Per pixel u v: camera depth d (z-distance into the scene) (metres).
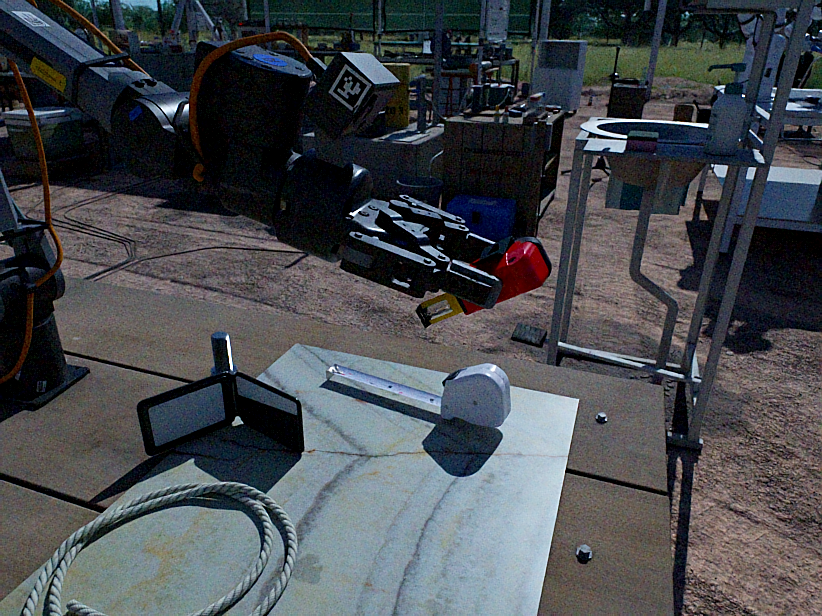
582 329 2.419
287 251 3.198
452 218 0.491
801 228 3.076
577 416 0.661
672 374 1.799
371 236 0.411
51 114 4.570
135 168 0.460
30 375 0.663
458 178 3.654
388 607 0.437
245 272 2.927
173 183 4.559
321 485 0.553
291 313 2.514
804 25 1.268
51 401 0.672
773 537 1.431
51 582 0.452
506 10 6.058
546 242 3.414
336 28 8.835
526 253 0.403
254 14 9.193
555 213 3.963
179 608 0.434
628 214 3.967
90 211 3.842
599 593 0.452
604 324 2.463
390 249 0.386
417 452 0.598
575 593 0.452
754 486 1.593
